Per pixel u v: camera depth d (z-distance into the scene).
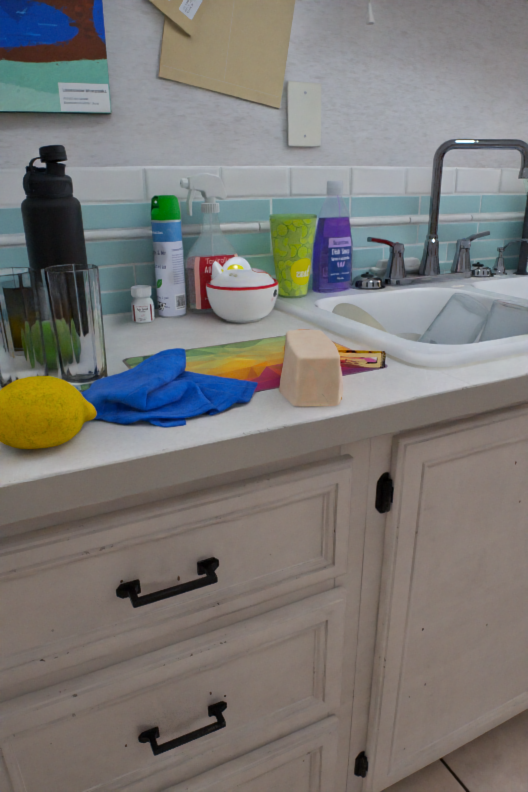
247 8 1.037
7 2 0.862
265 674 0.766
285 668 0.780
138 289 1.030
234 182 1.130
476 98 1.331
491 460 0.831
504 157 1.426
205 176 1.045
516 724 1.243
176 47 1.006
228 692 0.746
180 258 1.062
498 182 1.433
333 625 0.783
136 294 1.034
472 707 1.055
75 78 0.939
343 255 1.183
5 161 0.952
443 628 0.920
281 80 1.109
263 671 0.763
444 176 1.350
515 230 1.510
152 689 0.677
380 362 0.778
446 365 0.774
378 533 0.791
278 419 0.620
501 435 0.810
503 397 0.749
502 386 0.740
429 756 1.030
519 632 1.039
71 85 0.940
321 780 0.899
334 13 1.116
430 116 1.291
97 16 0.923
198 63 1.032
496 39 1.302
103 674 0.648
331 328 0.968
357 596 0.815
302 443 0.623
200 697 0.726
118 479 0.539
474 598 0.932
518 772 1.136
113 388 0.640
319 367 0.636
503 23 1.296
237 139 1.115
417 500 0.775
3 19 0.867
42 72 0.915
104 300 1.094
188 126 1.066
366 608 0.834
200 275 1.086
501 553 0.924
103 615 0.619
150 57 0.998
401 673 0.898
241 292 0.987
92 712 0.653
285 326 1.014
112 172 1.024
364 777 0.967
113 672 0.651
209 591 0.675
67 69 0.930
